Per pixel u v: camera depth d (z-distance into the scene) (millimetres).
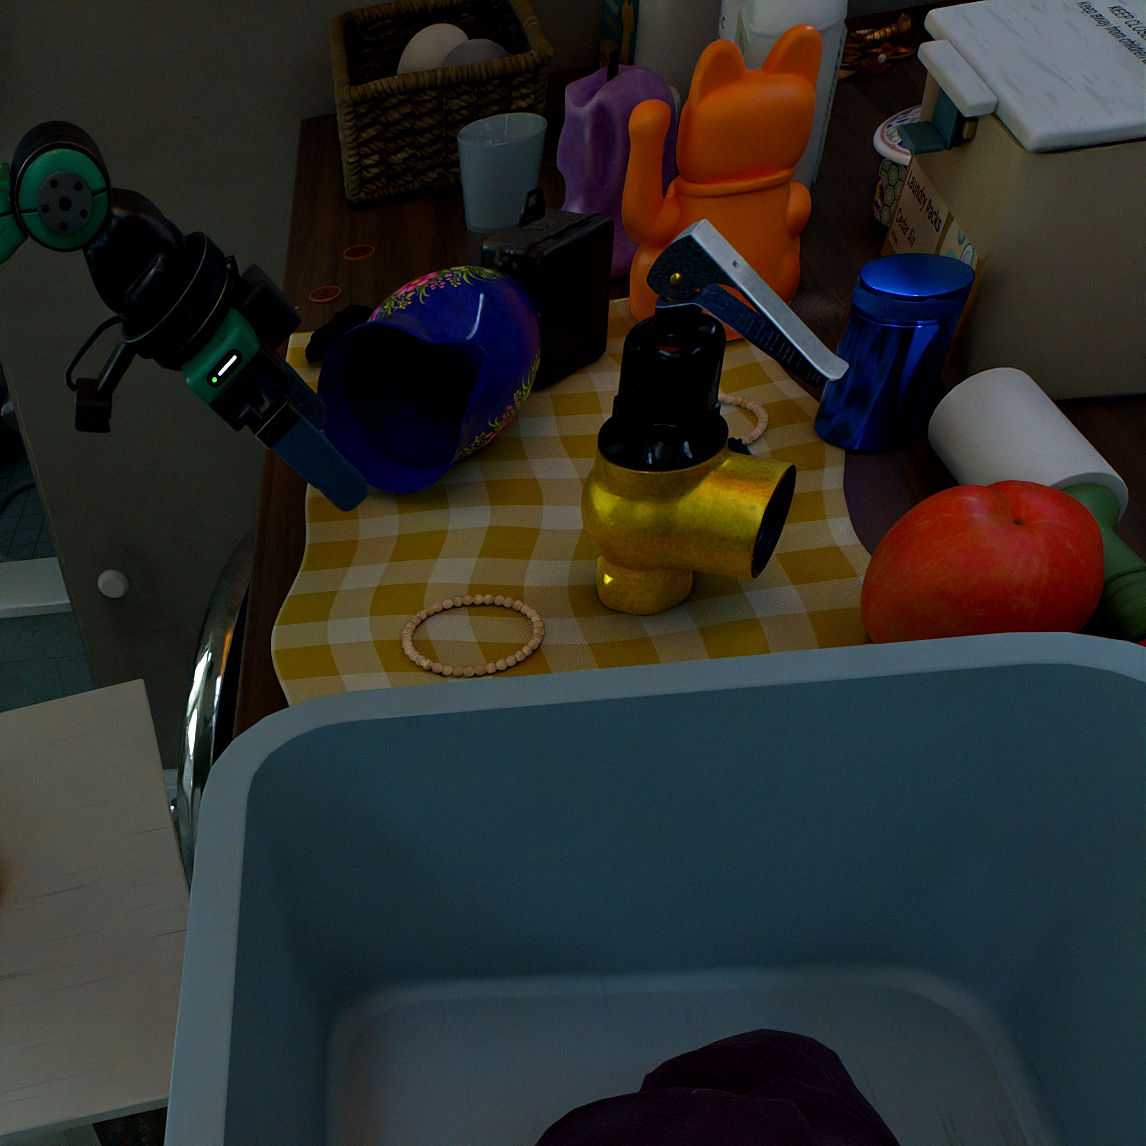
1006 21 627
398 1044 447
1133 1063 340
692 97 674
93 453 1488
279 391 626
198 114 1193
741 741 370
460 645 598
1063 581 458
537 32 940
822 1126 345
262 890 372
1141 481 581
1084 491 520
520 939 439
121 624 1684
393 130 948
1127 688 333
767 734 368
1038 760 359
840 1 736
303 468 566
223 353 532
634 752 378
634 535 544
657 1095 350
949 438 588
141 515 1548
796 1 736
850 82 975
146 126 1206
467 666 578
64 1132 976
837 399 632
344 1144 424
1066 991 370
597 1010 440
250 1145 316
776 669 359
